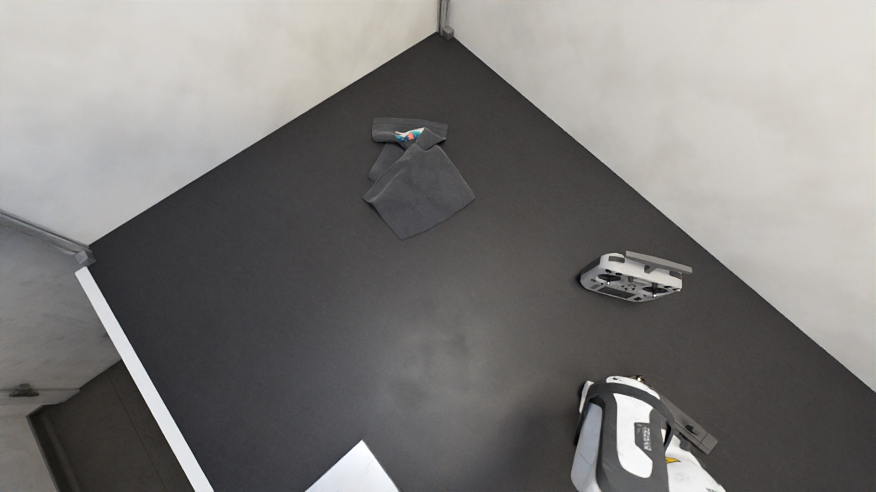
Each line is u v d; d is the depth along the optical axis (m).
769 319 0.909
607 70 0.872
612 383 0.475
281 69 0.948
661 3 0.699
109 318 0.887
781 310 0.910
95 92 0.712
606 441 0.370
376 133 1.062
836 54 0.561
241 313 0.893
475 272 0.939
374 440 0.801
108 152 0.812
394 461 0.787
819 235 0.737
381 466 0.770
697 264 0.957
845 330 0.816
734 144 0.755
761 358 0.875
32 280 1.065
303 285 0.920
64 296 1.183
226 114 0.938
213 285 0.917
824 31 0.556
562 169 1.052
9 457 1.352
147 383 0.837
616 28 0.794
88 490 1.477
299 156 1.054
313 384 0.839
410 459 0.789
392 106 1.122
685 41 0.708
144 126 0.822
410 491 0.768
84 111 0.723
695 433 0.556
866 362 0.825
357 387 0.838
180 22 0.721
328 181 1.026
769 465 0.796
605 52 0.848
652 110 0.847
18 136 0.682
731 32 0.644
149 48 0.718
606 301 0.918
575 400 0.836
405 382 0.844
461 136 1.087
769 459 0.800
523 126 1.104
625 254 0.747
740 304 0.921
